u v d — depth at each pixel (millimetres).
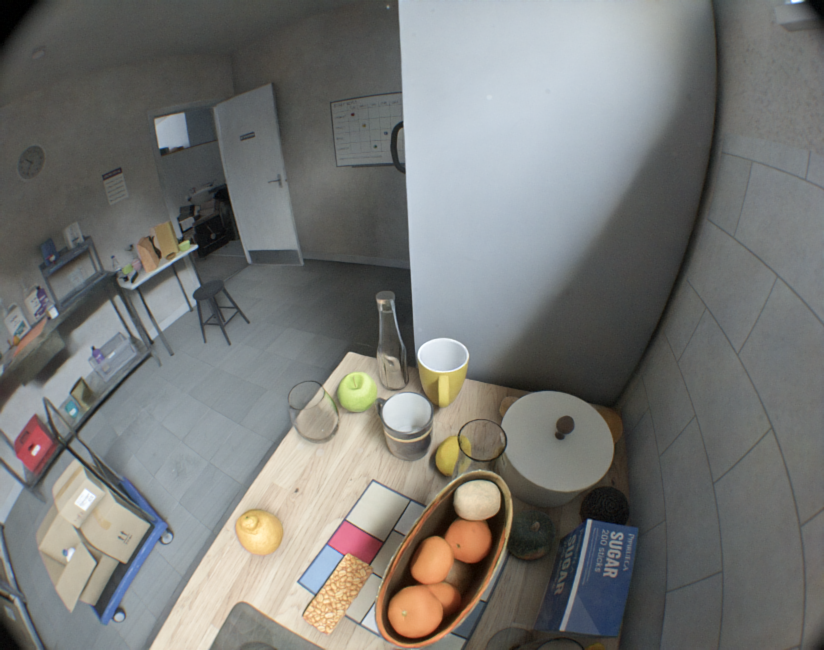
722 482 183
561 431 375
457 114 350
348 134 2374
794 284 125
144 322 2163
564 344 514
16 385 832
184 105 1836
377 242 3019
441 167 406
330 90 2146
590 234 388
